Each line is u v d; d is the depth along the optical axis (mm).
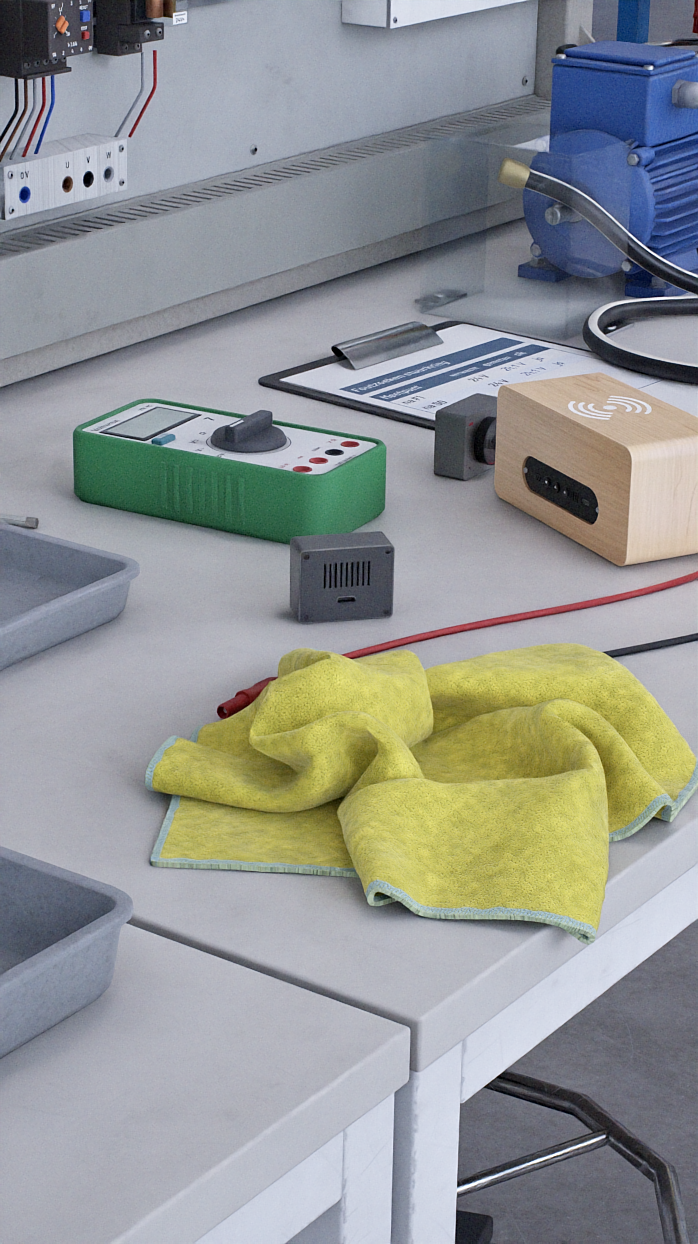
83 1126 961
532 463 1594
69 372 1880
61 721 1303
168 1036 1022
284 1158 974
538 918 1105
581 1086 2417
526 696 1271
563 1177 2278
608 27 8309
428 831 1155
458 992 1059
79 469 1605
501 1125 2353
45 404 1806
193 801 1214
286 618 1438
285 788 1201
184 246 1919
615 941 1177
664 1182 1795
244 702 1312
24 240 1825
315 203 2041
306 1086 990
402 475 1674
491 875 1127
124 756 1266
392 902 1129
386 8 2081
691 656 1396
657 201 2073
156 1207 914
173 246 1908
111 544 1545
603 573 1512
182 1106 975
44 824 1195
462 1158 2303
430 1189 1084
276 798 1194
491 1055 1102
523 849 1134
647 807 1185
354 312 2049
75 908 1058
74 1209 912
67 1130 959
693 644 1412
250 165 2054
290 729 1211
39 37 1721
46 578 1465
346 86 2135
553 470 1574
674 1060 2462
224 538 1558
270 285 2059
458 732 1272
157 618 1435
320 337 1979
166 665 1373
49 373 1877
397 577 1501
